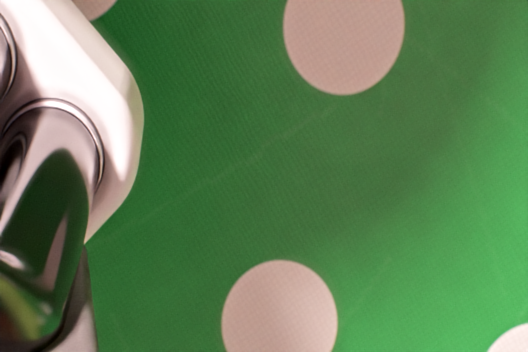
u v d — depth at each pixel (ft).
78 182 0.476
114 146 0.539
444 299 0.710
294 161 0.691
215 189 0.693
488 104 0.689
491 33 0.681
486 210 0.701
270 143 0.688
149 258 0.699
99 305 0.704
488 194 0.699
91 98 0.534
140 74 0.678
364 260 0.704
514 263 0.708
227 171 0.691
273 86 0.682
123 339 0.708
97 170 0.524
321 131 0.688
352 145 0.690
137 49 0.675
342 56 0.680
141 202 0.692
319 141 0.689
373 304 0.709
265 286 0.705
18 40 0.528
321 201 0.696
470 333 0.715
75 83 0.533
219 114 0.684
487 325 0.714
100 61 0.547
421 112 0.688
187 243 0.698
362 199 0.697
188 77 0.679
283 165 0.691
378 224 0.700
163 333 0.708
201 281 0.703
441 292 0.709
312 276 0.705
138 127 0.549
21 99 0.533
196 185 0.692
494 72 0.685
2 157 0.480
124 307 0.704
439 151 0.693
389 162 0.693
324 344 0.713
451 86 0.686
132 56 0.676
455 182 0.697
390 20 0.677
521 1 0.678
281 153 0.690
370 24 0.677
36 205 0.429
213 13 0.673
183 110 0.683
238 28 0.675
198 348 0.711
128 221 0.694
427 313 0.712
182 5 0.672
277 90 0.683
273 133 0.687
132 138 0.540
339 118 0.687
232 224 0.697
